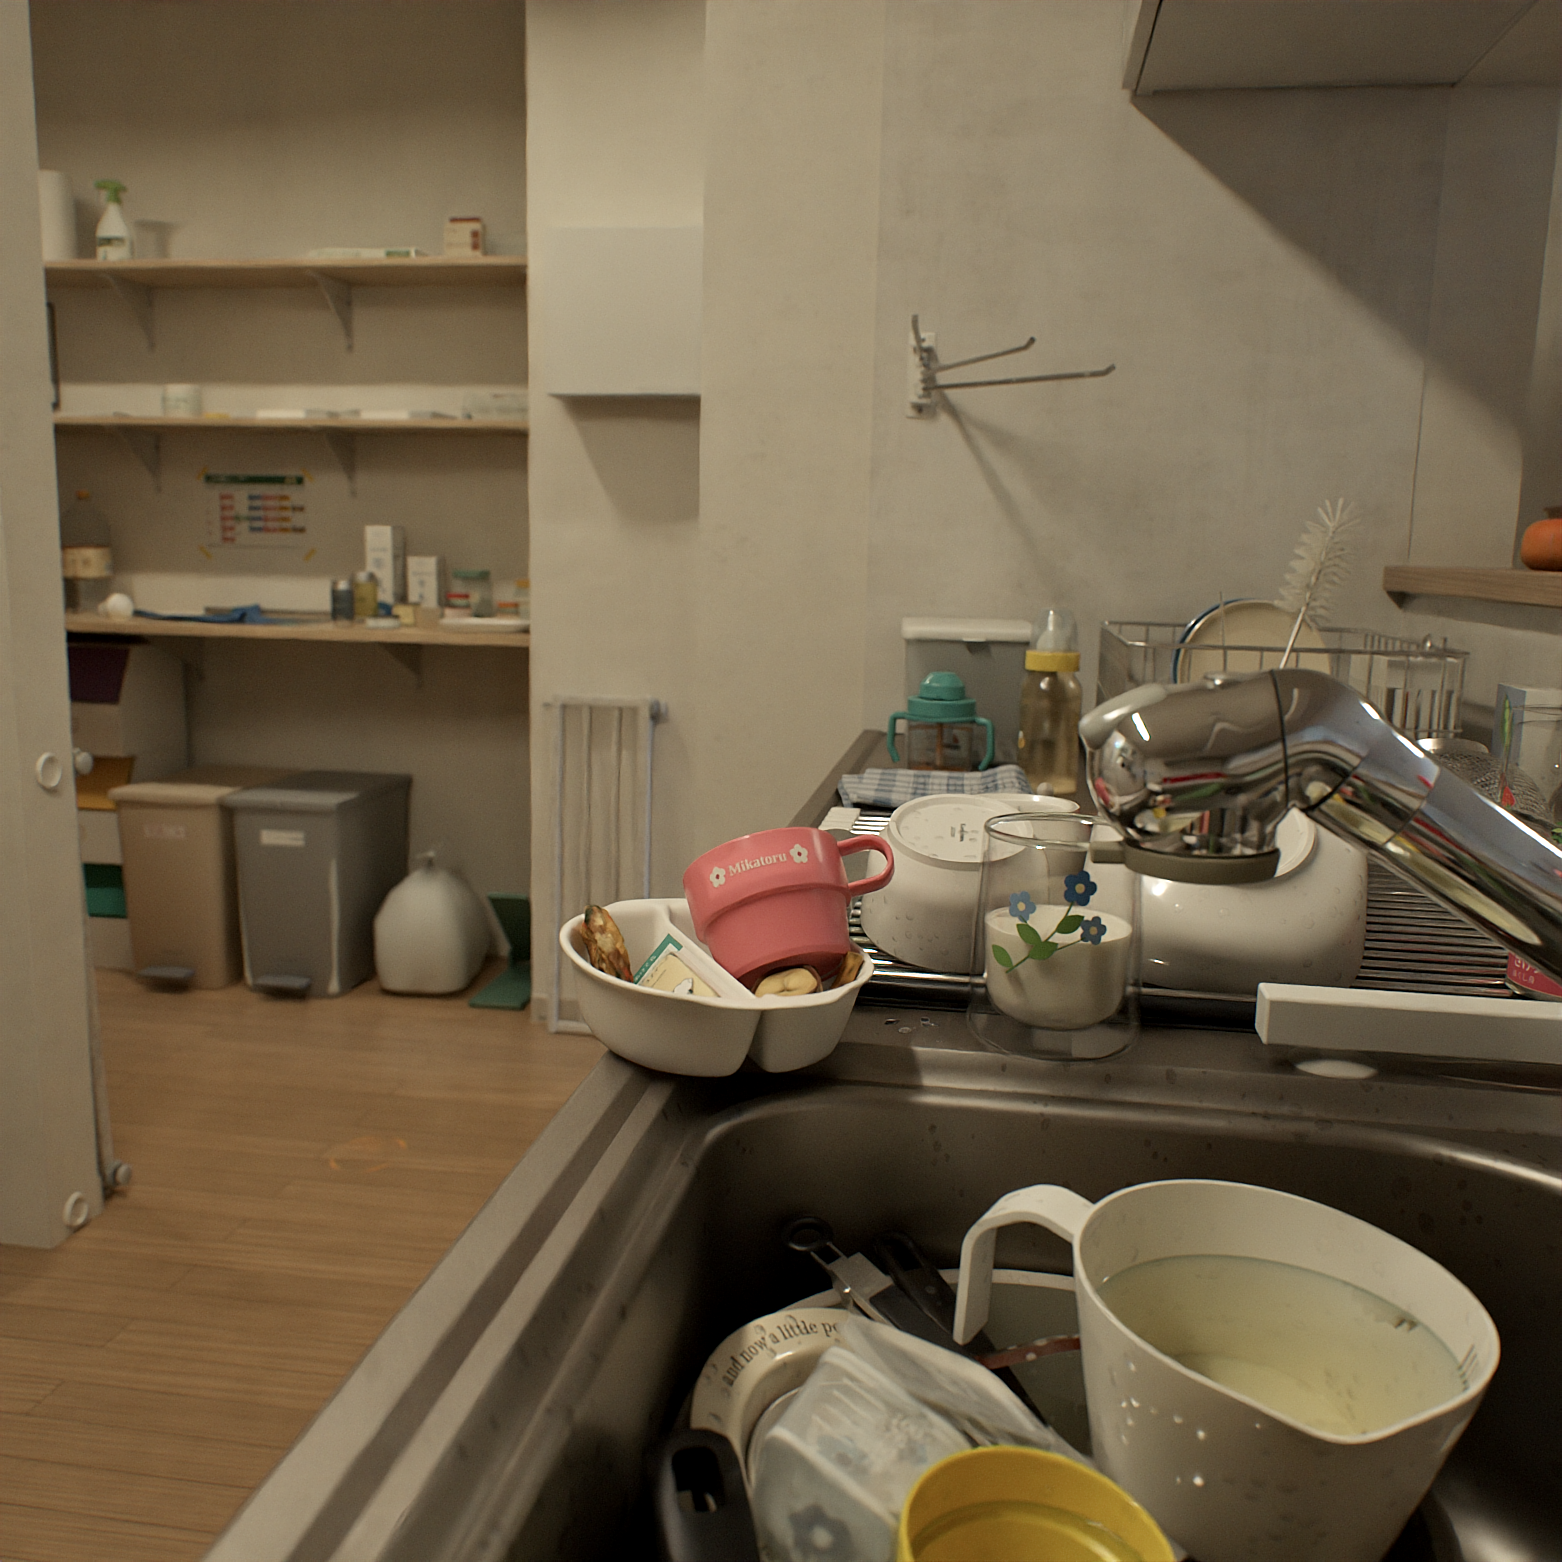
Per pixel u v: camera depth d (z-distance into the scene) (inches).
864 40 67.26
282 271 131.68
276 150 137.97
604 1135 22.37
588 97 114.48
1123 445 68.15
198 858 131.94
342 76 135.82
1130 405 67.81
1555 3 53.70
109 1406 70.08
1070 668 54.26
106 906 139.58
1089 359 67.78
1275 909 28.74
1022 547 69.65
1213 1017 28.21
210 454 143.95
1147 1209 22.60
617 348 113.04
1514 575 49.88
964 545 70.08
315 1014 128.13
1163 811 21.10
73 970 86.15
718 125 68.93
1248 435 67.18
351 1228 88.66
